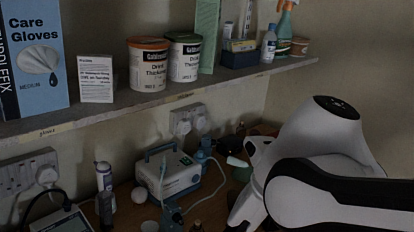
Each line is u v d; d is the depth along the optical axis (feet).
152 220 2.988
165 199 3.149
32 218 2.898
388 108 3.792
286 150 1.588
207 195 3.379
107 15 2.672
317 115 1.448
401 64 3.580
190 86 2.677
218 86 2.831
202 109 3.850
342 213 1.094
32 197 2.819
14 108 1.876
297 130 1.526
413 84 3.548
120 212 3.044
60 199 3.033
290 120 1.588
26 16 1.742
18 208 2.765
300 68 4.460
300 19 4.277
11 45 1.743
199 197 3.339
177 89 2.588
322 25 4.091
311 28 4.203
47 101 2.002
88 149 3.043
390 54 3.632
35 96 1.937
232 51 3.176
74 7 2.461
